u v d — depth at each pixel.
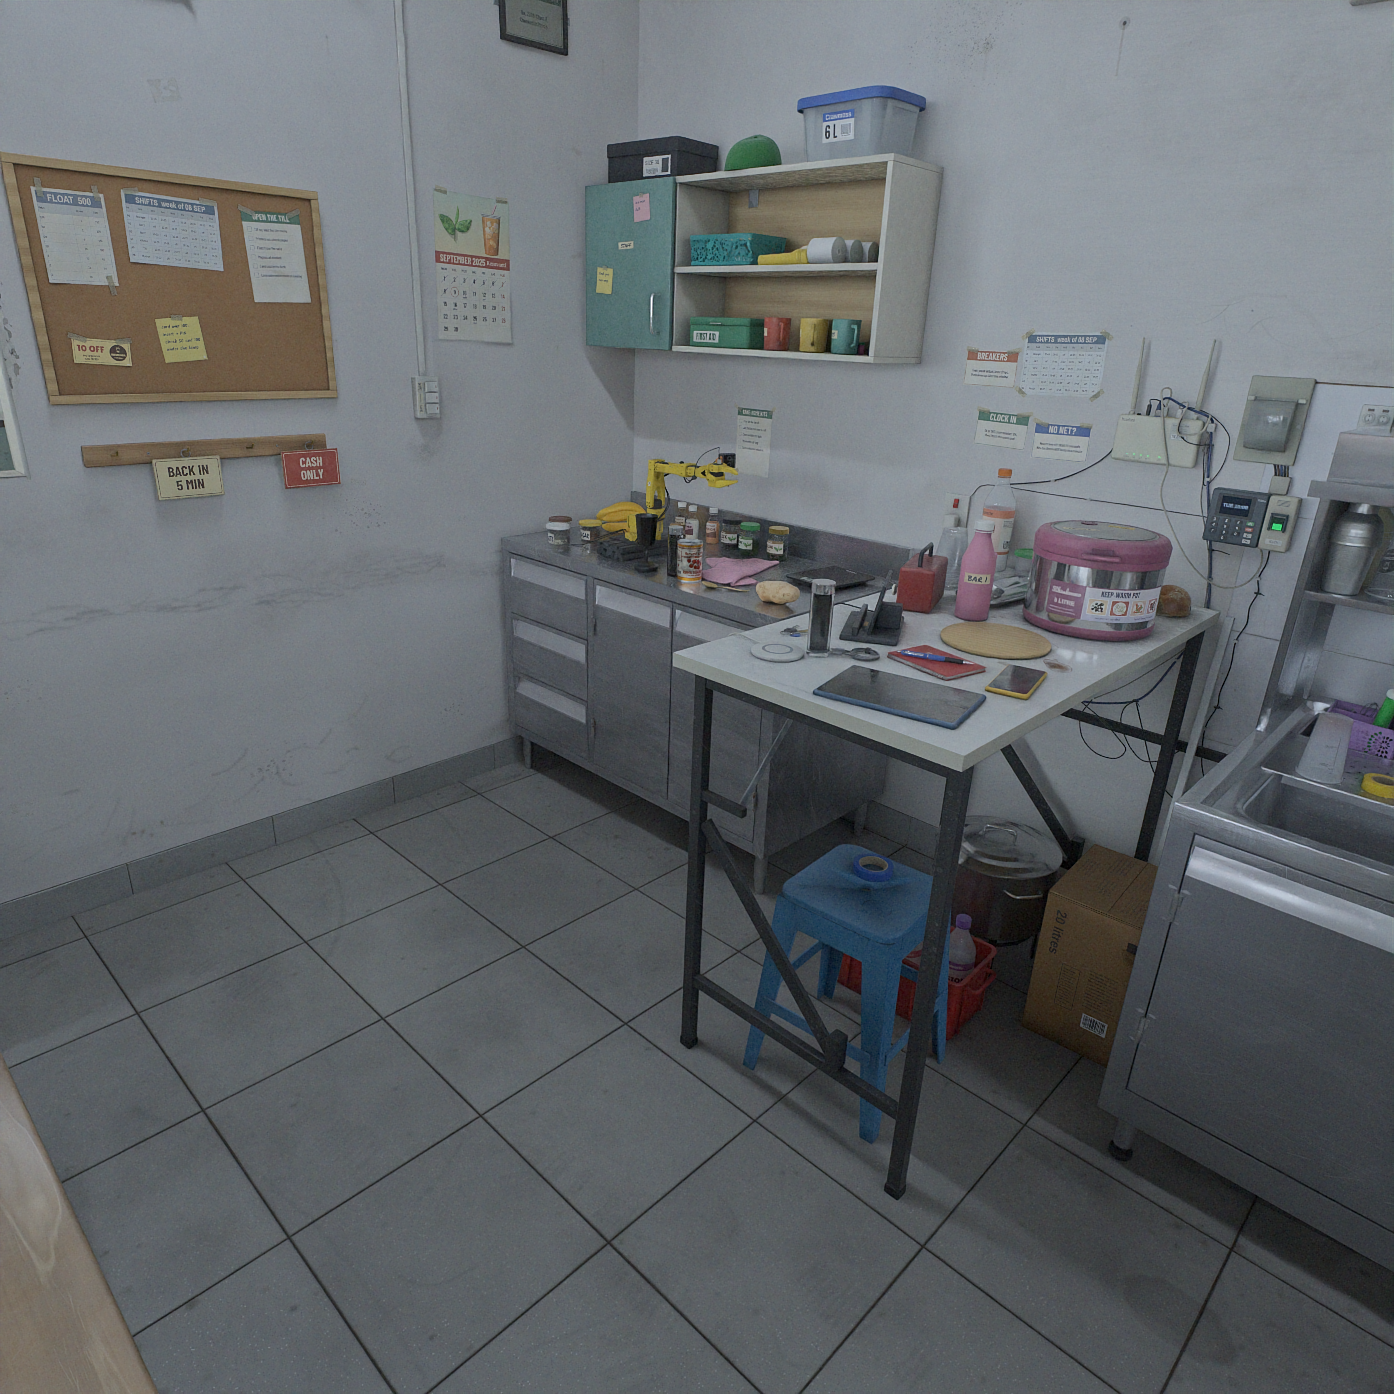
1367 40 1.775
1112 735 2.454
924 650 1.798
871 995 1.813
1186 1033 1.670
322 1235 1.654
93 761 2.430
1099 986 2.066
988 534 1.973
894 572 2.753
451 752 3.250
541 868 2.797
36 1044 2.055
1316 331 1.941
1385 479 1.667
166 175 2.167
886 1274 1.625
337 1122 1.888
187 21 2.127
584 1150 1.847
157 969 2.305
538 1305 1.551
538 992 2.279
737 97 2.779
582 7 2.812
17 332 2.067
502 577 3.195
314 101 2.363
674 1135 1.889
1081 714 2.470
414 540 2.916
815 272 2.553
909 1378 1.462
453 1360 1.463
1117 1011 2.053
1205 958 1.613
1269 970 1.543
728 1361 1.479
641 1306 1.556
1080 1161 1.864
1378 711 1.869
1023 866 2.266
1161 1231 1.722
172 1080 1.974
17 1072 1.978
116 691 2.422
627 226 2.871
